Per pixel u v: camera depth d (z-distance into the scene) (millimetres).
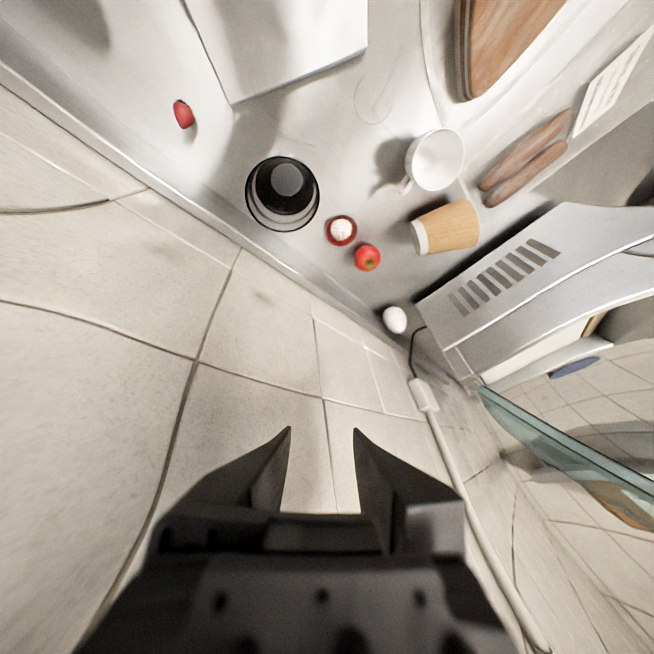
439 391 731
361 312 498
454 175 285
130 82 211
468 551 266
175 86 215
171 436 116
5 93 170
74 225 137
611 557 773
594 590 715
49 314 101
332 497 172
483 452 737
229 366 181
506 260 420
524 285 372
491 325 394
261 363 212
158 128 236
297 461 172
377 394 359
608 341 427
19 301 99
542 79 258
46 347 94
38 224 123
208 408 145
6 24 195
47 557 71
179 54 202
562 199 389
